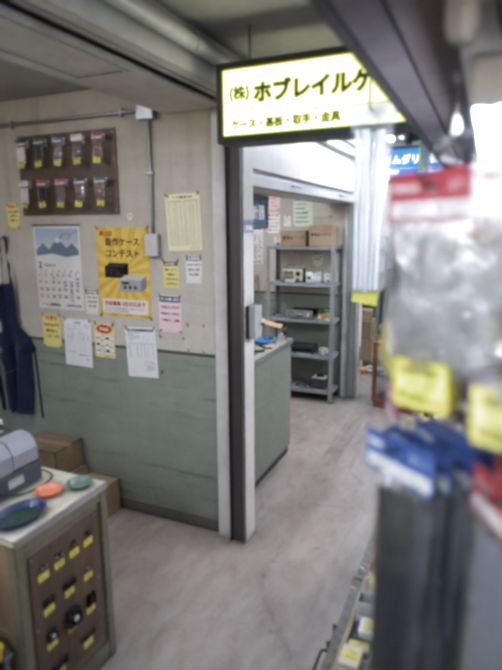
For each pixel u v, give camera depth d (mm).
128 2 1576
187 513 3177
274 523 3197
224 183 2659
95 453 3396
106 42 1670
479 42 466
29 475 2040
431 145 1323
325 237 5076
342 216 5239
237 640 2296
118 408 3249
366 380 6129
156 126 2789
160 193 2853
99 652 2135
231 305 2765
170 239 2878
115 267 3061
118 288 3080
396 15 499
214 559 2856
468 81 561
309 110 1909
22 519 1806
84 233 3109
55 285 3270
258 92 1972
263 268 5682
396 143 4930
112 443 3322
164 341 3019
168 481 3195
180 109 2645
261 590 2610
